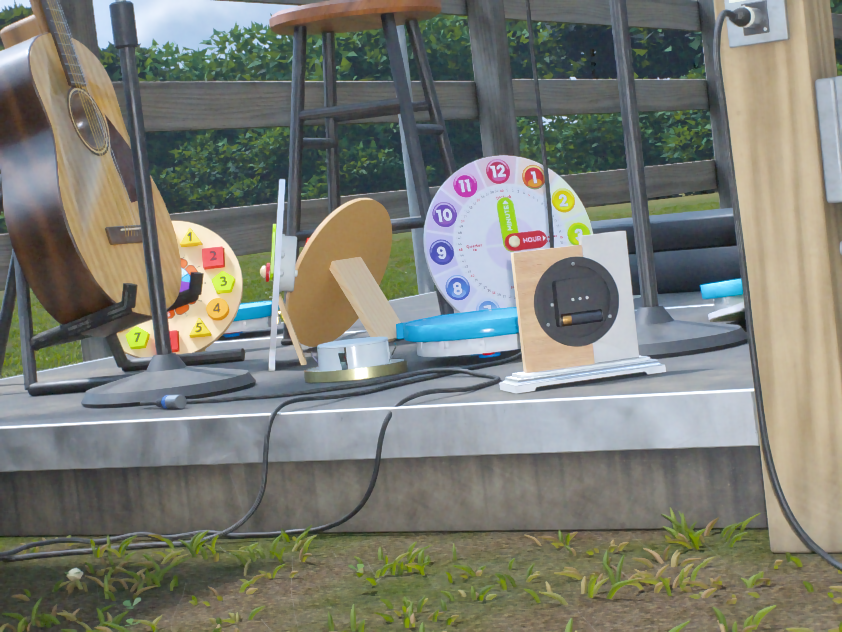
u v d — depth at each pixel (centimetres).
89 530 244.4
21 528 250.3
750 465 197.4
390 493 220.4
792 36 177.3
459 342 262.1
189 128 504.7
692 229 362.5
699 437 198.9
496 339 261.3
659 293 370.0
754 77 179.6
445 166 363.0
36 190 290.2
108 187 304.9
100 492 242.7
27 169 292.6
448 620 169.2
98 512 243.3
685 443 199.8
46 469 245.6
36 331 829.7
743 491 198.2
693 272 363.5
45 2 304.3
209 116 512.9
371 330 320.8
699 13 839.3
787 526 182.9
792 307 180.2
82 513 244.6
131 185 313.3
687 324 248.6
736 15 172.6
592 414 204.9
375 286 328.9
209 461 232.0
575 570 183.8
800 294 179.7
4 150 295.5
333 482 224.3
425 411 215.6
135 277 303.1
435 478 217.1
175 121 499.5
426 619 172.8
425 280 483.3
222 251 345.3
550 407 207.4
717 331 244.7
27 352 295.9
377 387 239.0
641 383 213.6
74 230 288.4
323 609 182.3
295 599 188.6
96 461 241.2
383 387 239.9
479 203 307.8
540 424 208.3
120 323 302.1
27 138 294.2
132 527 240.7
